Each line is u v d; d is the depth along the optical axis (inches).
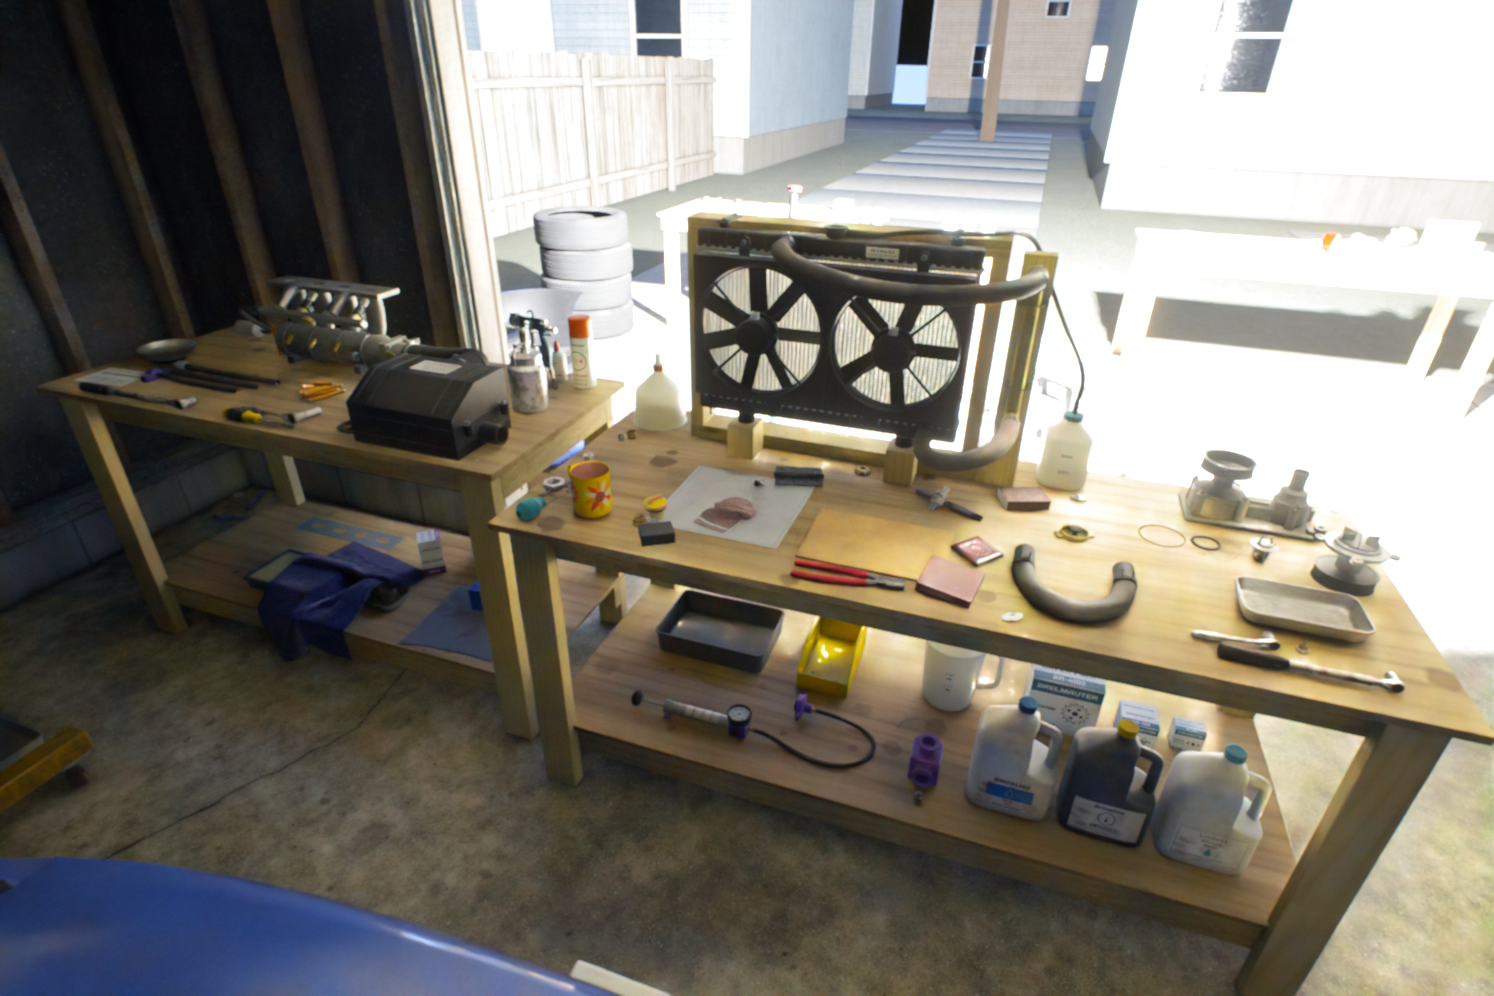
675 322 225.16
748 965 65.53
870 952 66.67
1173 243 182.89
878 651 89.16
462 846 75.05
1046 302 65.47
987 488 73.74
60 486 112.86
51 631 102.08
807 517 68.40
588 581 100.33
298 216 112.31
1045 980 64.85
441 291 107.03
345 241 110.07
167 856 73.59
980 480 74.60
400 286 111.77
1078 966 65.91
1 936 20.09
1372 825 53.32
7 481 106.63
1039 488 71.78
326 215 106.40
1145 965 66.08
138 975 18.85
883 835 71.71
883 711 80.81
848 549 63.58
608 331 213.83
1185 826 63.93
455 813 78.34
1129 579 57.97
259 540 107.60
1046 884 67.75
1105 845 67.18
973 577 59.38
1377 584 60.75
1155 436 163.29
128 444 120.77
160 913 20.43
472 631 91.05
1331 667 52.08
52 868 22.19
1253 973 62.62
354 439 75.40
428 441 71.77
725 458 78.49
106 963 19.18
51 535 109.68
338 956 19.11
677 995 63.32
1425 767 50.25
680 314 238.17
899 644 90.31
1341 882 56.15
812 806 73.11
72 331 107.78
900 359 66.26
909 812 69.84
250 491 136.07
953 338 67.84
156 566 97.72
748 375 74.31
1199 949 67.37
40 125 103.26
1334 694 49.79
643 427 84.46
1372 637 54.96
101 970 19.02
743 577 60.22
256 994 18.30
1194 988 64.48
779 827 77.52
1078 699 76.16
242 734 87.04
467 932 67.62
